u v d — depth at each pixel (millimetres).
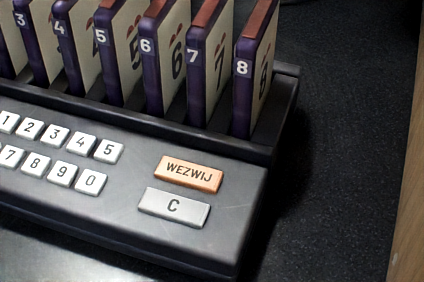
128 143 375
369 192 394
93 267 354
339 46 498
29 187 351
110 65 362
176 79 393
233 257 321
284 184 399
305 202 389
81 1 354
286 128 405
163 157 363
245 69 325
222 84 397
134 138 378
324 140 426
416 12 537
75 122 387
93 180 350
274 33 366
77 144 369
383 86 465
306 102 452
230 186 353
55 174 352
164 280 349
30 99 400
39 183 353
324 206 387
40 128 379
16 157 361
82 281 347
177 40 372
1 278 347
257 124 377
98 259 358
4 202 363
